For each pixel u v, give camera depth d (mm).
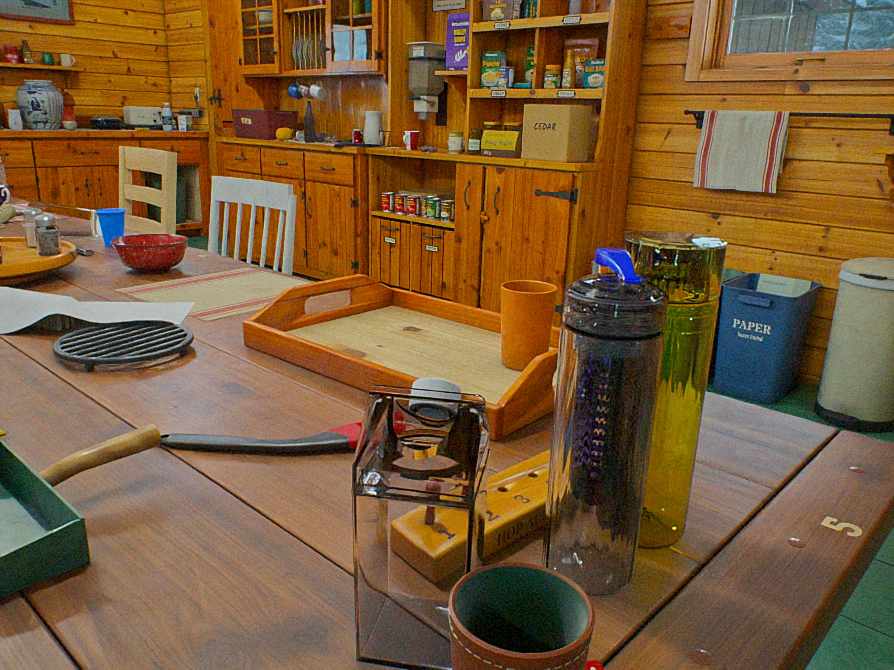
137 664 439
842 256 2970
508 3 3539
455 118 4218
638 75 3390
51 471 590
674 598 517
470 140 3643
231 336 1080
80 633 464
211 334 1086
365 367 869
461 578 387
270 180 4756
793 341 2893
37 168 5227
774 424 821
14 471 625
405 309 1223
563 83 3411
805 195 3020
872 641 1587
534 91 3480
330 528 589
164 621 477
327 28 4348
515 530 573
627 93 3354
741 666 453
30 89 5155
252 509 614
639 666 450
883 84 2755
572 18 3265
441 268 3936
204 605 493
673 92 3318
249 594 506
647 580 535
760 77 3032
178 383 889
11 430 748
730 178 3142
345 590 513
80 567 530
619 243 3615
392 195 4181
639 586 527
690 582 535
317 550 562
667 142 3385
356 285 1170
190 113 6182
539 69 3488
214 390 870
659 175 3444
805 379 3168
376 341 1047
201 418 790
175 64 6285
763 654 463
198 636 464
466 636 345
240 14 4923
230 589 511
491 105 3899
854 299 2616
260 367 957
